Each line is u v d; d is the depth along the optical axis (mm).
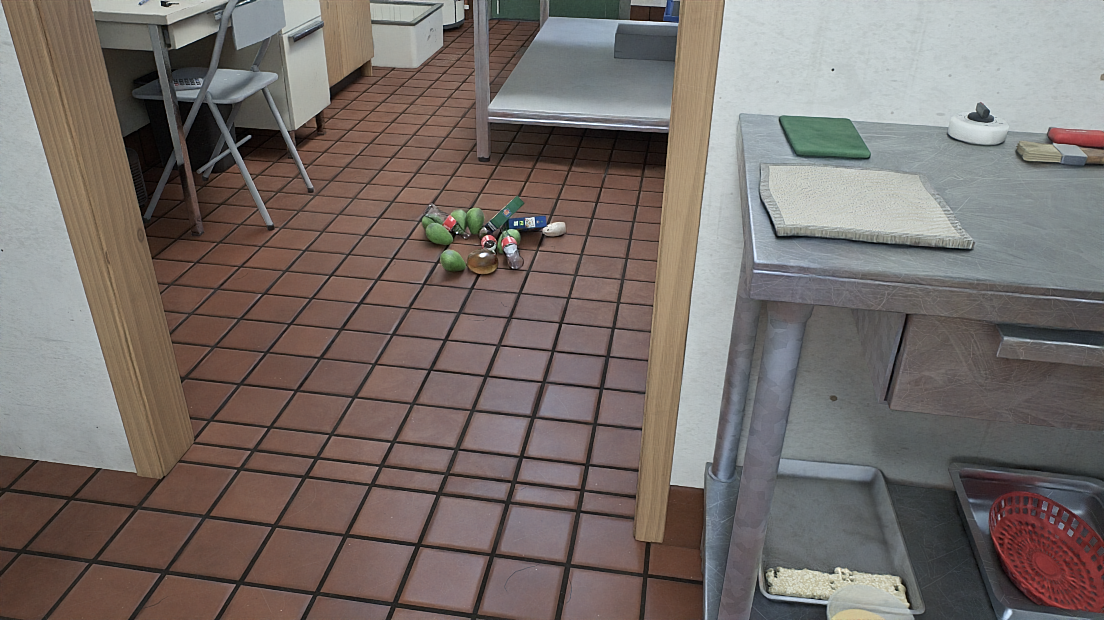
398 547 1715
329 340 2380
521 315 2521
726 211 1379
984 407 915
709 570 1351
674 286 1446
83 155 1521
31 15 1386
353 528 1758
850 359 1476
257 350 2330
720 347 1505
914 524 1450
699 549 1727
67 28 1452
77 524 1751
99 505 1800
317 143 3785
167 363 1843
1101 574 1344
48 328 1724
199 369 2243
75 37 1473
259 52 3065
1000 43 1196
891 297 846
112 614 1558
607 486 1885
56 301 1686
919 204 954
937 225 906
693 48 1251
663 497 1676
